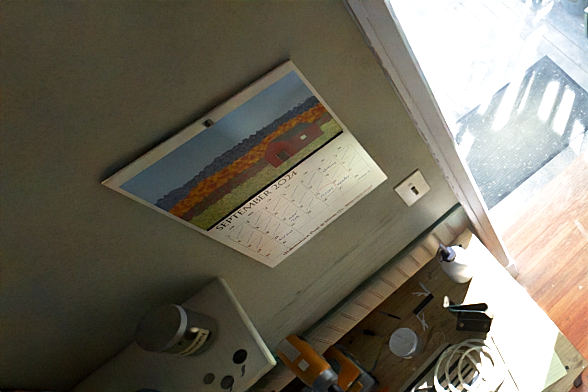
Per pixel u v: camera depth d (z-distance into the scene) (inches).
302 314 51.08
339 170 40.38
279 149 34.65
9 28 20.80
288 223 40.09
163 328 33.06
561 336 56.67
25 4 20.68
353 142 39.46
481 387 54.49
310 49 31.72
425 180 51.01
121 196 29.04
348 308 57.01
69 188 26.67
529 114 108.36
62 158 25.47
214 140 30.62
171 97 27.42
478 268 60.45
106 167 27.35
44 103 23.39
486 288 59.35
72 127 24.88
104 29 23.20
